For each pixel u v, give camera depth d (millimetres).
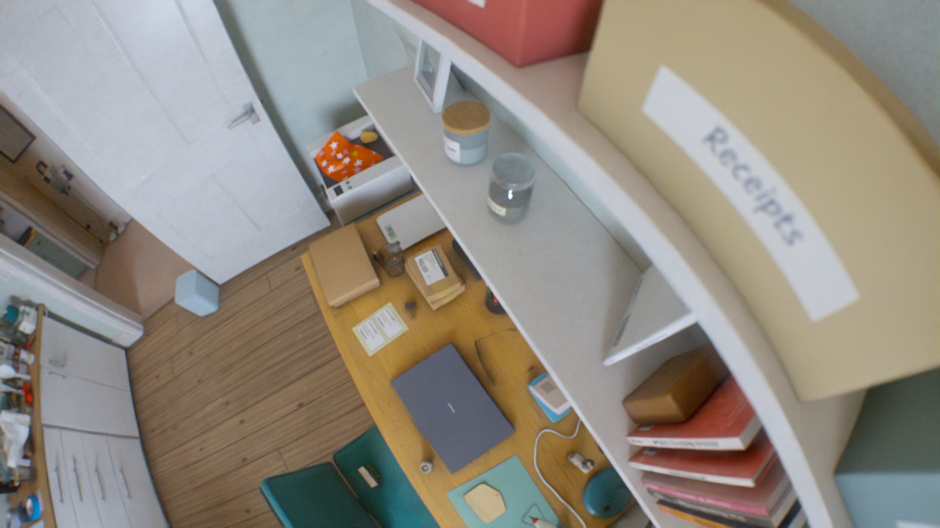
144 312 1726
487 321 1026
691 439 260
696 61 105
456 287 997
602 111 177
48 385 702
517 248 529
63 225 1409
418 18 259
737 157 112
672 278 164
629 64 139
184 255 1462
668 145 147
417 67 672
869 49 87
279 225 1772
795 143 83
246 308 1783
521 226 547
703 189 139
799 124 77
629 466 389
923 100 65
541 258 523
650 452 364
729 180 122
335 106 1513
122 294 1774
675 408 306
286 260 1927
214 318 1744
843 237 76
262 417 1517
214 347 1665
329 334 1738
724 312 140
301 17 1015
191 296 1538
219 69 878
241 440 1447
